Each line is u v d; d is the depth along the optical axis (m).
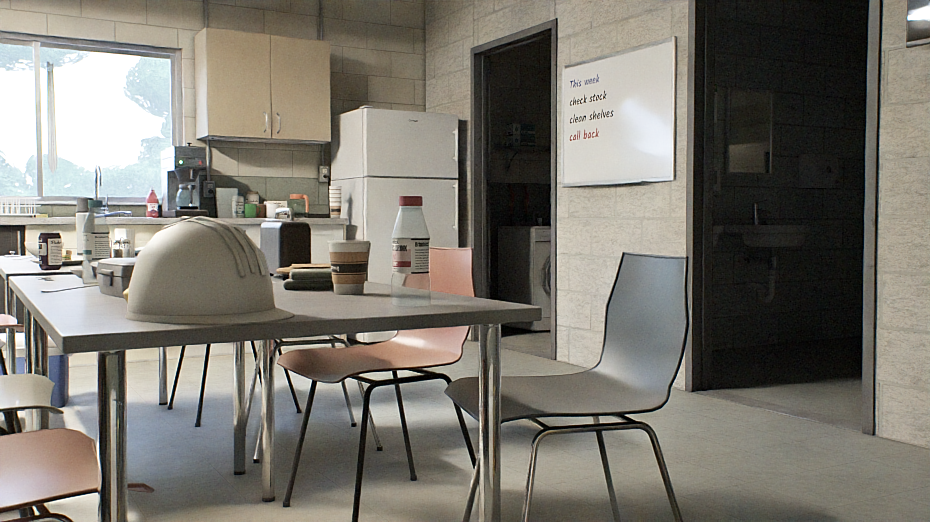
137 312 1.359
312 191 6.674
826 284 6.567
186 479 3.032
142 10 6.041
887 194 3.584
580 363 5.384
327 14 6.693
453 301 1.679
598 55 5.180
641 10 4.847
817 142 6.470
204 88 5.993
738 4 6.033
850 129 6.647
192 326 1.285
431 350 2.769
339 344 6.265
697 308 4.549
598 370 2.312
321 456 3.315
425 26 7.099
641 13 4.849
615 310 2.315
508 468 3.148
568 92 5.418
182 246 1.351
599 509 2.703
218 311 1.334
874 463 3.234
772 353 5.902
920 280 3.471
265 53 6.130
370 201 6.121
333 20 6.718
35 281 2.279
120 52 6.048
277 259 2.279
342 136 6.459
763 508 2.720
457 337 2.677
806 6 6.366
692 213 4.515
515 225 7.353
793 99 6.331
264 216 6.089
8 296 3.922
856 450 3.414
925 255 3.452
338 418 3.953
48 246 2.802
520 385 2.247
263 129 6.138
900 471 3.134
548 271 6.976
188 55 6.198
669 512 2.678
